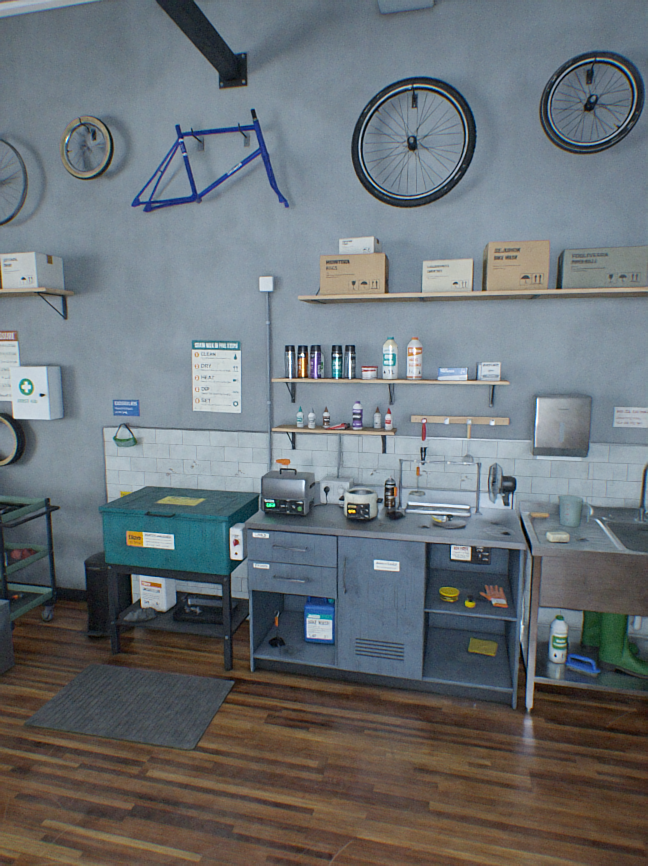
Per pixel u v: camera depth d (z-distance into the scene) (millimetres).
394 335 3356
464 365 3283
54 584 3826
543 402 3082
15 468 4153
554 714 2854
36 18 3619
